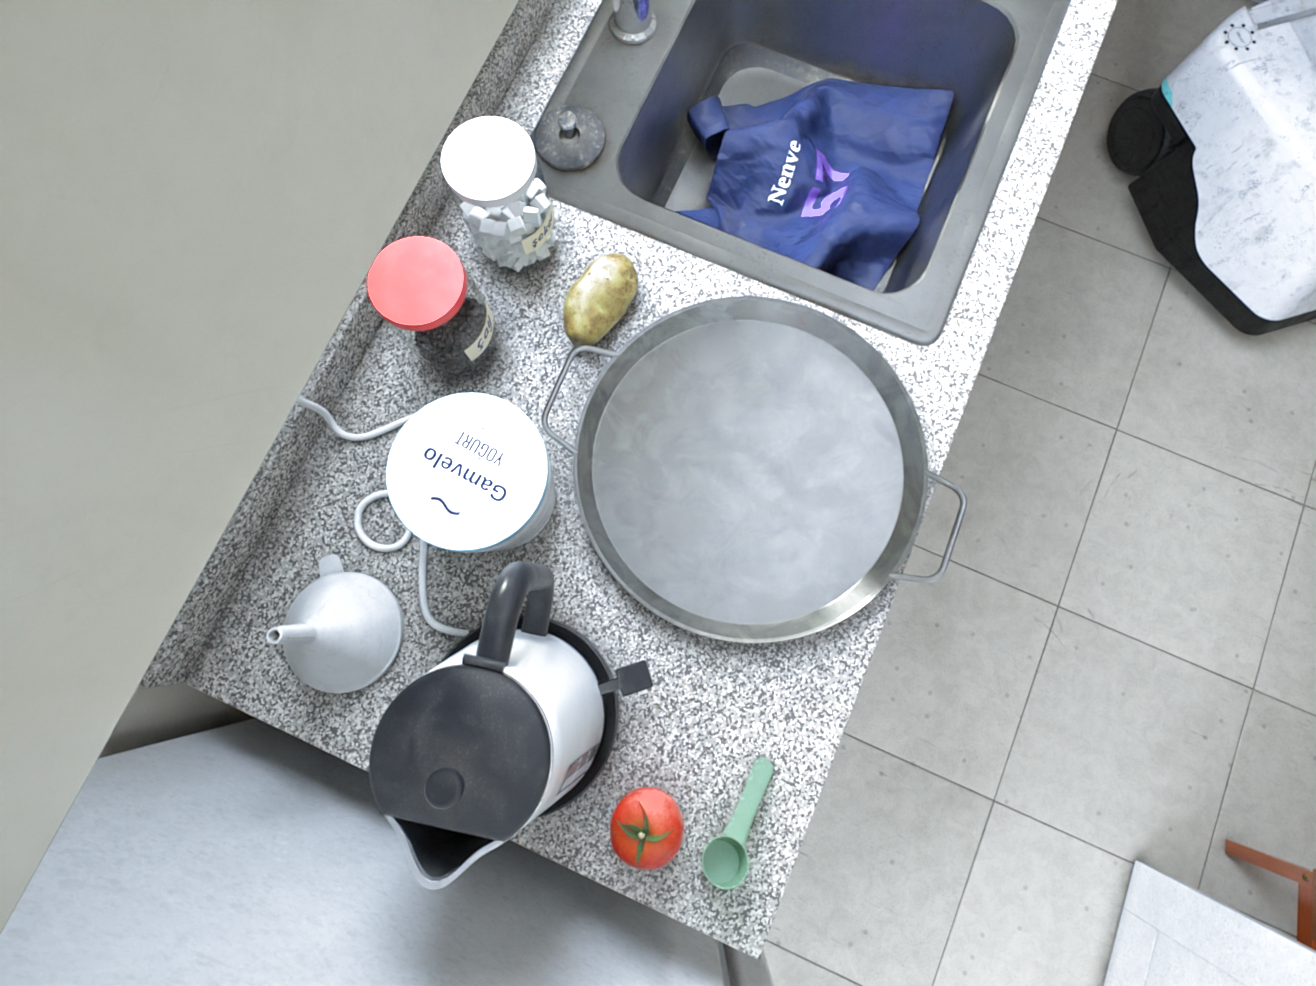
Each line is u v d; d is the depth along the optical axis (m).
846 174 0.947
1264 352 1.669
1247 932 1.168
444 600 0.676
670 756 0.650
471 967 0.517
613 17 0.782
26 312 0.083
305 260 0.124
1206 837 1.473
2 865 0.115
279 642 0.550
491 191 0.603
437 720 0.442
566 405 0.712
